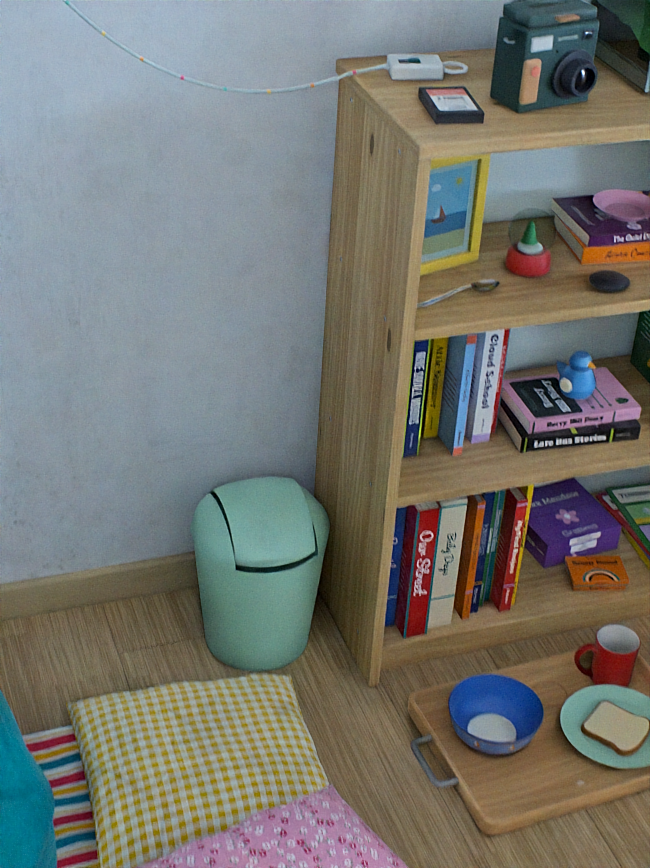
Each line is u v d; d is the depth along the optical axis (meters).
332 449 2.279
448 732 2.197
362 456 2.144
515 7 1.813
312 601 2.267
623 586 2.386
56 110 1.925
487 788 2.107
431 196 2.001
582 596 2.373
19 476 2.230
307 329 2.255
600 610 2.369
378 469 2.084
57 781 2.075
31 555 2.321
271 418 2.328
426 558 2.186
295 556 2.164
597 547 2.458
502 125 1.817
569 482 2.552
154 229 2.072
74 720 2.112
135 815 1.932
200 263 2.127
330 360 2.224
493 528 2.250
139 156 2.002
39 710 2.199
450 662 2.335
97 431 2.231
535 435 2.191
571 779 2.130
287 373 2.289
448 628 2.291
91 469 2.267
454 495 2.118
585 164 2.215
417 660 2.325
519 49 1.814
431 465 2.157
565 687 2.291
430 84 1.924
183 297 2.150
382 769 2.136
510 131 1.802
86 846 1.978
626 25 1.955
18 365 2.121
